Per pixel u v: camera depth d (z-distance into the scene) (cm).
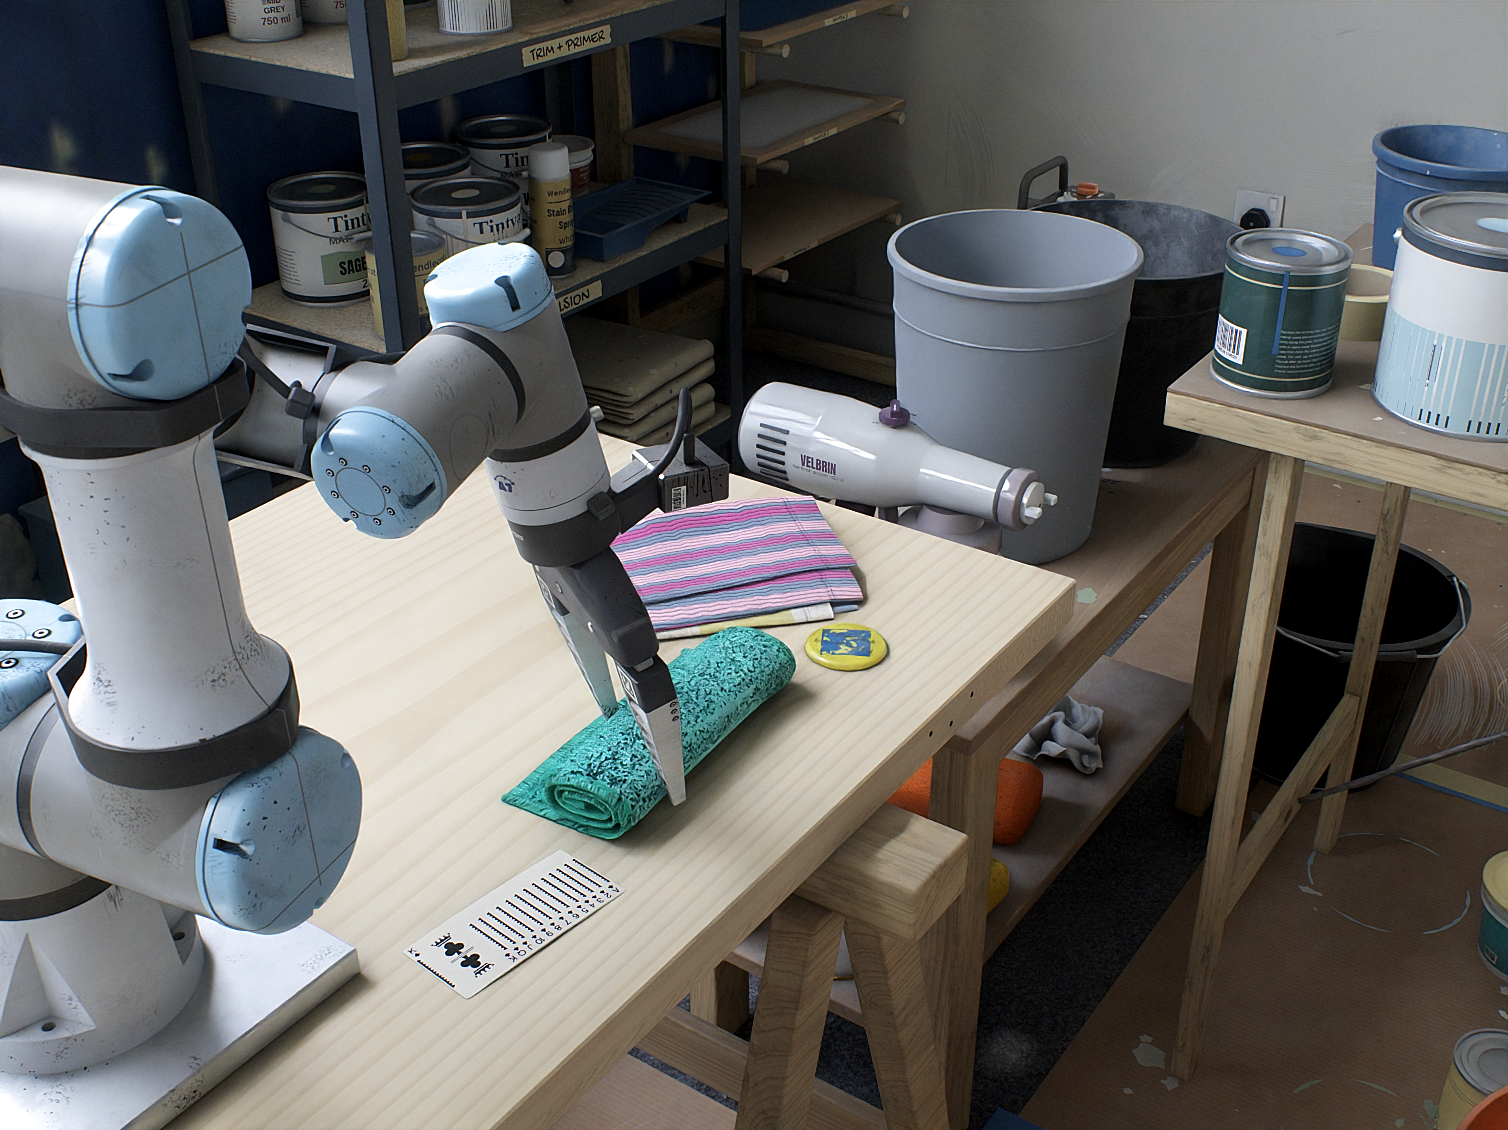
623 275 265.1
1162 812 221.8
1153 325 176.4
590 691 111.9
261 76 223.4
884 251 349.5
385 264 224.0
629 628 89.6
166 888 69.9
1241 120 294.5
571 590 92.3
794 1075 106.8
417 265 229.6
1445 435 135.5
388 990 87.4
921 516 146.4
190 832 68.3
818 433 147.4
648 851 97.3
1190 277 173.2
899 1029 120.1
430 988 87.5
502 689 112.2
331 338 237.7
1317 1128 174.6
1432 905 205.0
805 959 103.8
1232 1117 176.1
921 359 160.5
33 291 57.4
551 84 296.7
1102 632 166.3
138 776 66.9
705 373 296.0
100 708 67.1
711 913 92.6
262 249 258.1
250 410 80.1
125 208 57.3
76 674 73.5
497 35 233.4
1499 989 192.2
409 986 87.7
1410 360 135.8
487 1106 80.5
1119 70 303.8
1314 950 198.3
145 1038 81.8
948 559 127.3
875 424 146.2
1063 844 191.3
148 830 68.6
